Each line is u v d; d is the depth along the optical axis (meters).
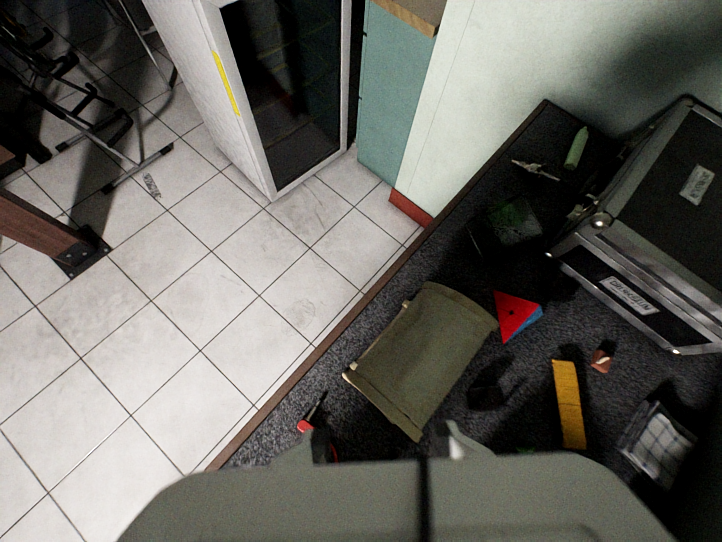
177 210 1.432
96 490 1.038
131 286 1.290
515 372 0.505
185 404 1.151
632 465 0.470
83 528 1.000
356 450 0.446
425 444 0.456
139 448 1.091
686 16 0.521
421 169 1.232
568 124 0.721
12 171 1.423
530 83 0.751
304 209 1.491
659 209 0.472
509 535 0.109
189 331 1.245
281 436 0.444
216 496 0.132
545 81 0.727
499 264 0.574
